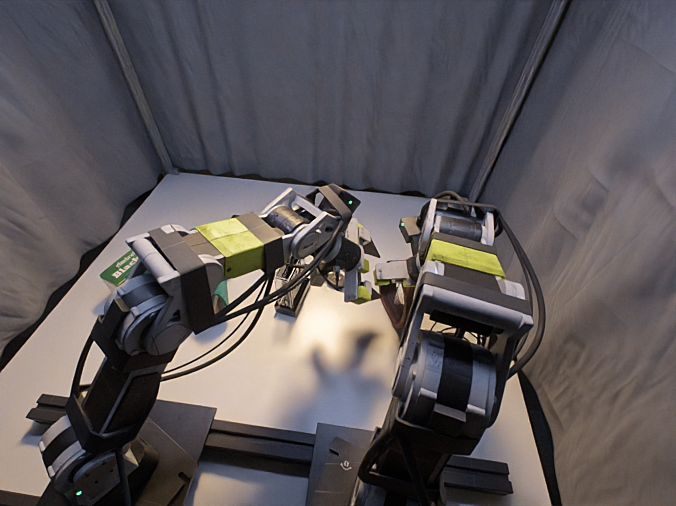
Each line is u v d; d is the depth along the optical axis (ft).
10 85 1.933
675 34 1.332
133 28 2.613
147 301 1.066
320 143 3.202
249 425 1.759
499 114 2.784
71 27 2.288
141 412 1.266
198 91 2.903
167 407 1.788
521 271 2.282
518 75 2.546
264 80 2.778
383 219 3.138
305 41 2.511
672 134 1.336
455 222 1.282
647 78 1.437
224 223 1.294
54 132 2.223
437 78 2.614
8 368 2.052
